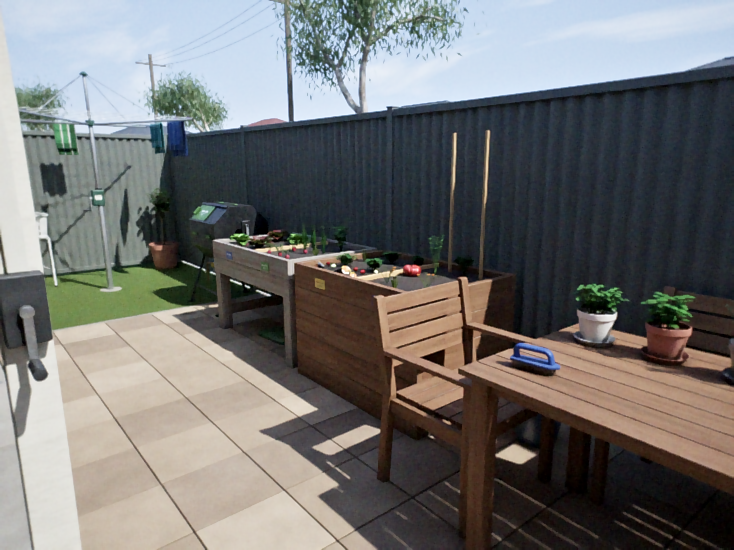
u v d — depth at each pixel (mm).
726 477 1156
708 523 2093
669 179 2359
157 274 6731
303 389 3293
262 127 5103
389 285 2904
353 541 1980
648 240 2460
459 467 2449
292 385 3353
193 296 5401
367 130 3919
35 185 6321
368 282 2810
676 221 2344
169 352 3958
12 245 1047
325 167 4411
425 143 3461
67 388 3344
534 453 2569
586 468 2261
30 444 1145
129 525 2082
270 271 3658
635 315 2566
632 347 1926
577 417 1416
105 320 4773
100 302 5390
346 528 2048
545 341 1990
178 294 5700
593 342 1916
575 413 1423
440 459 2514
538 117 2793
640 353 1866
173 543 1982
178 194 7223
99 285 6139
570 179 2720
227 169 5907
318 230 4616
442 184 3392
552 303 2887
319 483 2332
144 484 2342
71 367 3686
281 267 3526
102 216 5729
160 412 3009
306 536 2007
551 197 2813
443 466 2457
